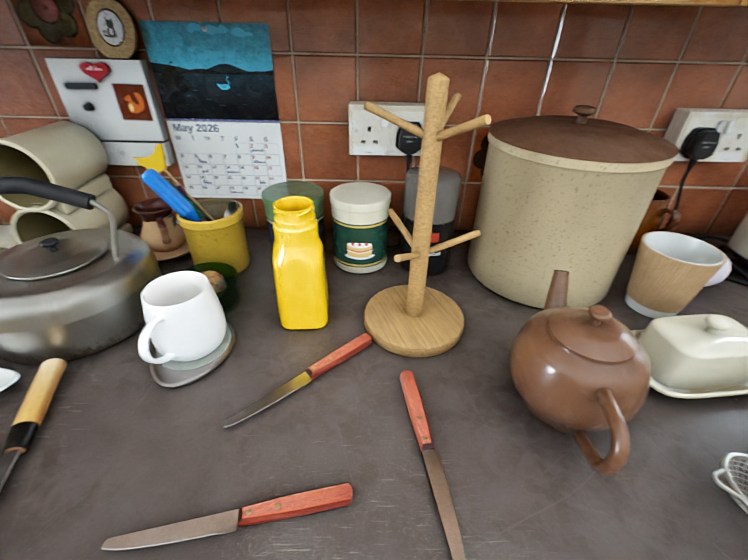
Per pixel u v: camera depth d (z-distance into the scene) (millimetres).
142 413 422
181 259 695
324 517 337
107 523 330
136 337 523
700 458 391
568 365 359
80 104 650
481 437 406
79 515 335
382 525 333
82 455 381
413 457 386
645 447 400
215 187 759
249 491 355
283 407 433
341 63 635
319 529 329
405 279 655
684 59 632
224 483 360
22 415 394
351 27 606
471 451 392
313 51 625
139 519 333
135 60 613
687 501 355
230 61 631
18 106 672
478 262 640
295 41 616
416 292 515
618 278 671
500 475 372
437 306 563
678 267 516
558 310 407
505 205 549
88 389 448
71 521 331
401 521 336
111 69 620
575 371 354
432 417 425
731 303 615
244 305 586
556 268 545
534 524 336
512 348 427
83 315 459
